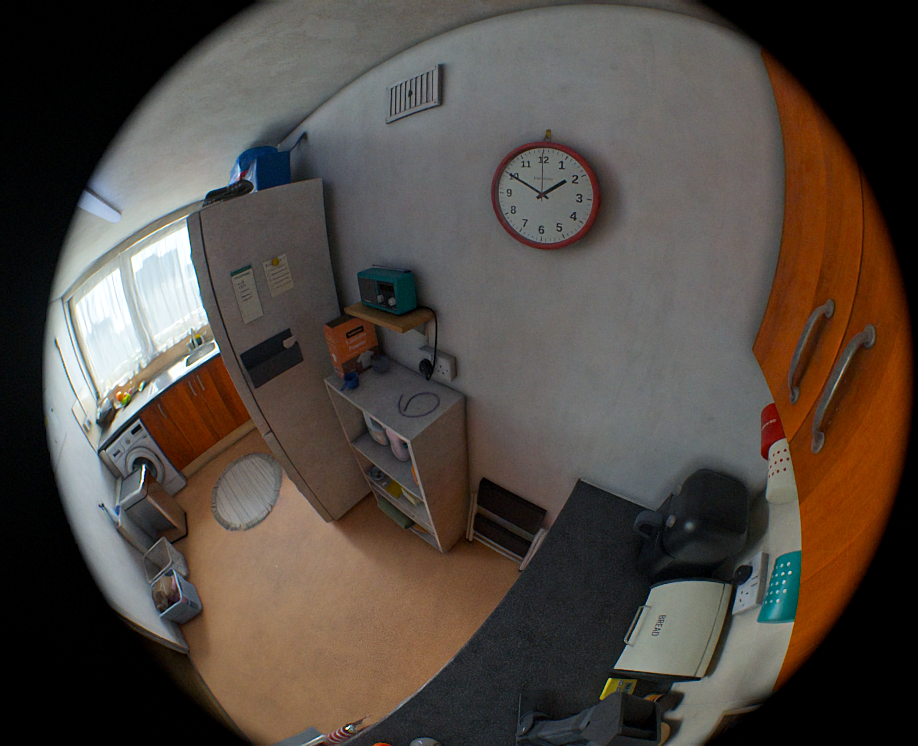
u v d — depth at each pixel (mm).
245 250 708
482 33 309
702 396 517
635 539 666
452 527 1371
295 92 479
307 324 1063
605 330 610
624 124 340
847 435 72
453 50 375
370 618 1059
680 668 217
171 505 1063
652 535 593
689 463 603
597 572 600
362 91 574
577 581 587
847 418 77
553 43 272
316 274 1014
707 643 250
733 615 266
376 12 179
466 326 862
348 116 667
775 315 283
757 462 456
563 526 737
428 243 786
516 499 1133
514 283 694
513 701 310
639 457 702
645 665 280
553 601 547
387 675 770
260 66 212
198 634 463
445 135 561
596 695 287
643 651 324
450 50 377
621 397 661
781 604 84
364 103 604
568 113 386
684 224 388
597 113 355
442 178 643
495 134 499
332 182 895
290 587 1102
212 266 616
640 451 692
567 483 931
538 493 1058
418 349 1001
